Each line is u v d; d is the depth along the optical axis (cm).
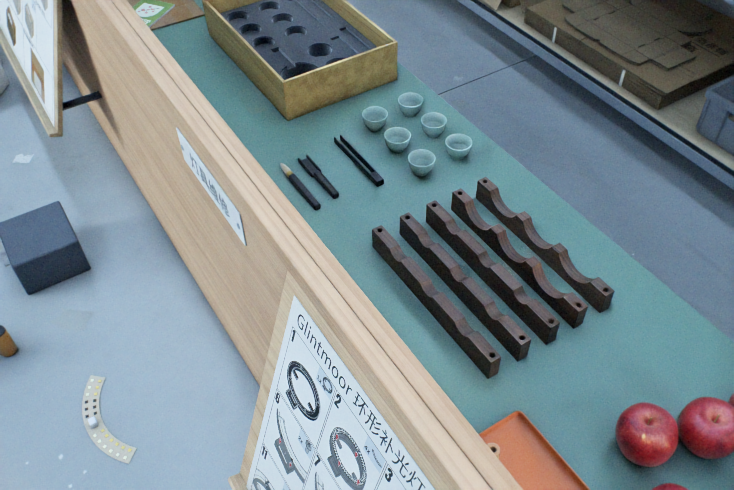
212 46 175.6
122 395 108.8
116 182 141.9
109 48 102.3
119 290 123.0
